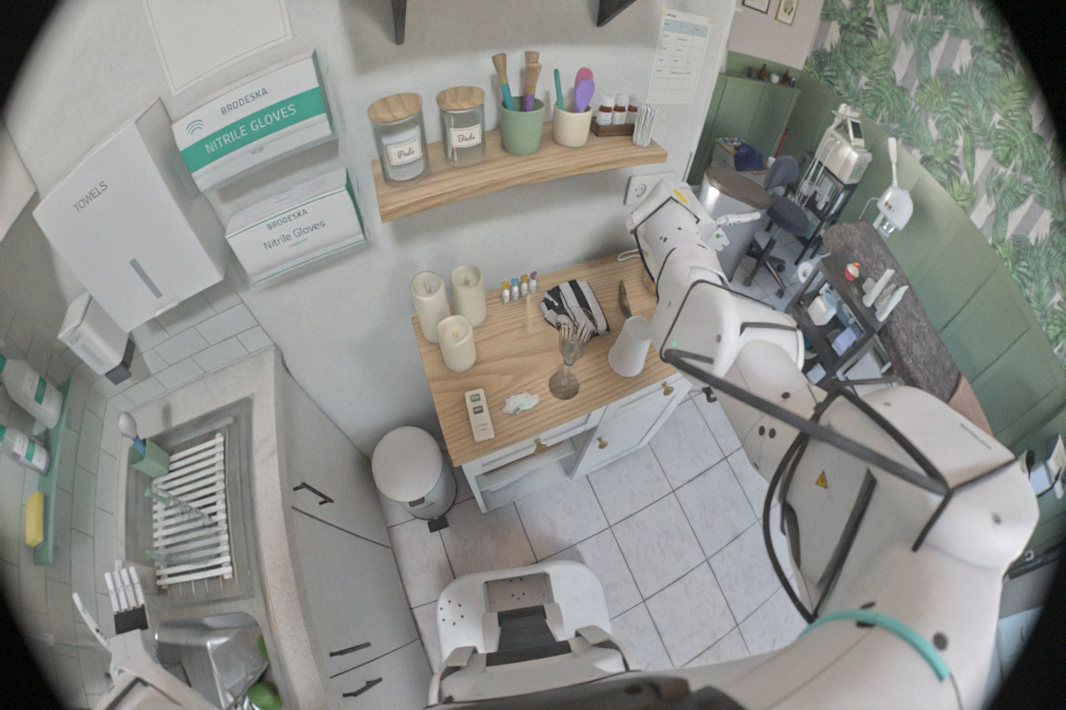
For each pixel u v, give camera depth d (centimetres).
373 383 105.6
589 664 24.3
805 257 237.4
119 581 30.8
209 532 50.9
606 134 61.2
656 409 112.1
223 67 32.4
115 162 24.9
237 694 46.0
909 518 9.1
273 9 30.4
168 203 34.4
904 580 7.7
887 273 99.3
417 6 39.9
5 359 19.9
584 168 57.0
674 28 54.7
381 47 42.8
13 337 24.2
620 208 91.4
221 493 56.0
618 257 99.0
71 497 35.0
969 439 9.6
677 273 41.4
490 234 81.9
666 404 113.1
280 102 36.8
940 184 132.6
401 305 87.1
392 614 94.6
